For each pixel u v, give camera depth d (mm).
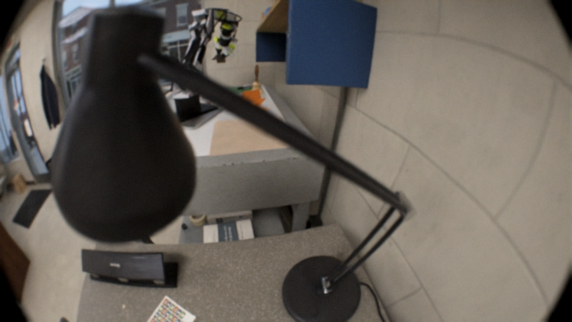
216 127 553
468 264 153
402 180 317
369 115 402
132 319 187
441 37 174
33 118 669
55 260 493
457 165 194
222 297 290
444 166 219
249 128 549
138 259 264
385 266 358
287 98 1162
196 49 568
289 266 366
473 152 165
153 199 85
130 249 332
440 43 180
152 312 220
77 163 52
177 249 369
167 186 95
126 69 61
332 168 113
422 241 258
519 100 82
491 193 135
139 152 77
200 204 428
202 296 284
